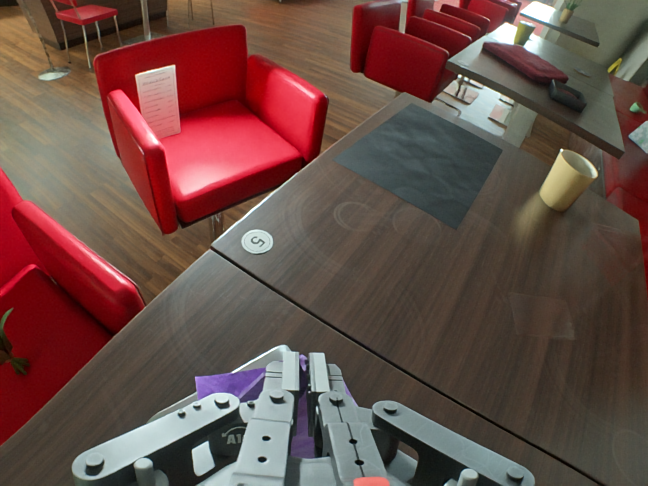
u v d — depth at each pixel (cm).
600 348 45.4
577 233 61.3
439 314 45.8
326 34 400.3
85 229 173.9
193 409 11.0
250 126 99.9
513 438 36.2
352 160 63.3
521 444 35.8
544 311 48.4
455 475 9.3
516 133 136.3
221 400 11.5
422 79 141.0
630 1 403.7
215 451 11.4
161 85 80.6
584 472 34.1
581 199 69.1
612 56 472.8
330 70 327.4
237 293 43.8
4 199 55.1
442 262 51.4
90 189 192.3
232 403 11.6
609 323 48.6
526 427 37.1
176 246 175.9
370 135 69.4
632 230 65.9
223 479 8.2
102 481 7.3
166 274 165.1
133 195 193.5
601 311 49.9
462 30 174.7
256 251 48.1
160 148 65.9
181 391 35.4
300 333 41.7
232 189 86.9
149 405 33.8
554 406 39.1
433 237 54.3
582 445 36.0
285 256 48.3
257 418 10.3
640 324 49.3
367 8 136.9
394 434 11.1
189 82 96.8
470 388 39.8
